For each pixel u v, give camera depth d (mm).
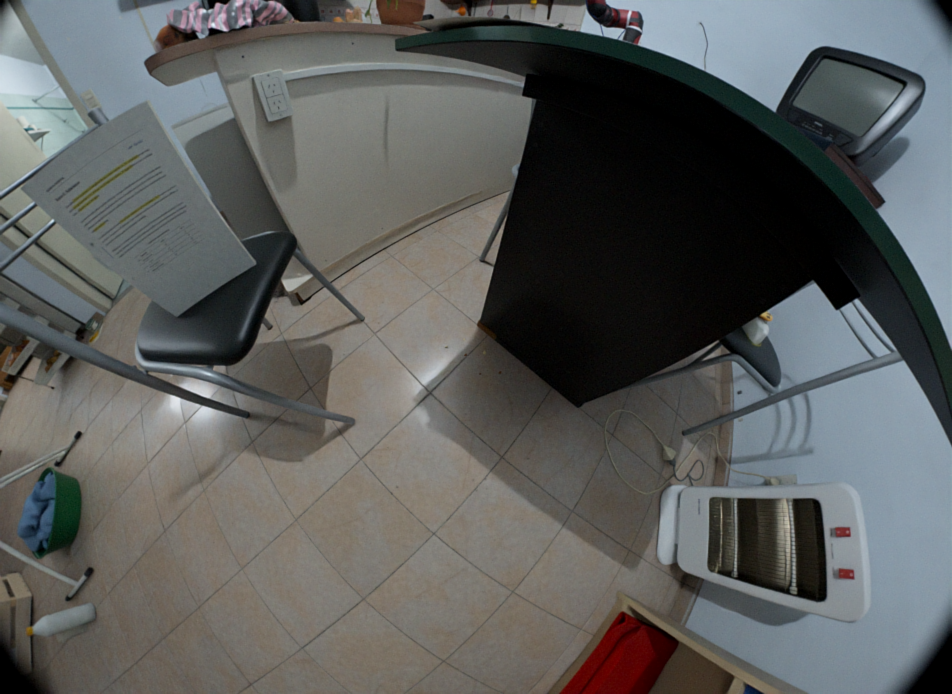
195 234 177
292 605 246
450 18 76
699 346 272
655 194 208
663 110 115
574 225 331
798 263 103
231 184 487
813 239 72
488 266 995
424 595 344
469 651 252
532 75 180
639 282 306
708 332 248
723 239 171
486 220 1215
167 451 345
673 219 210
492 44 92
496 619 315
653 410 697
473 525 471
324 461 505
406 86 485
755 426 479
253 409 531
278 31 154
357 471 510
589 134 215
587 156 239
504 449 597
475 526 470
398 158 694
